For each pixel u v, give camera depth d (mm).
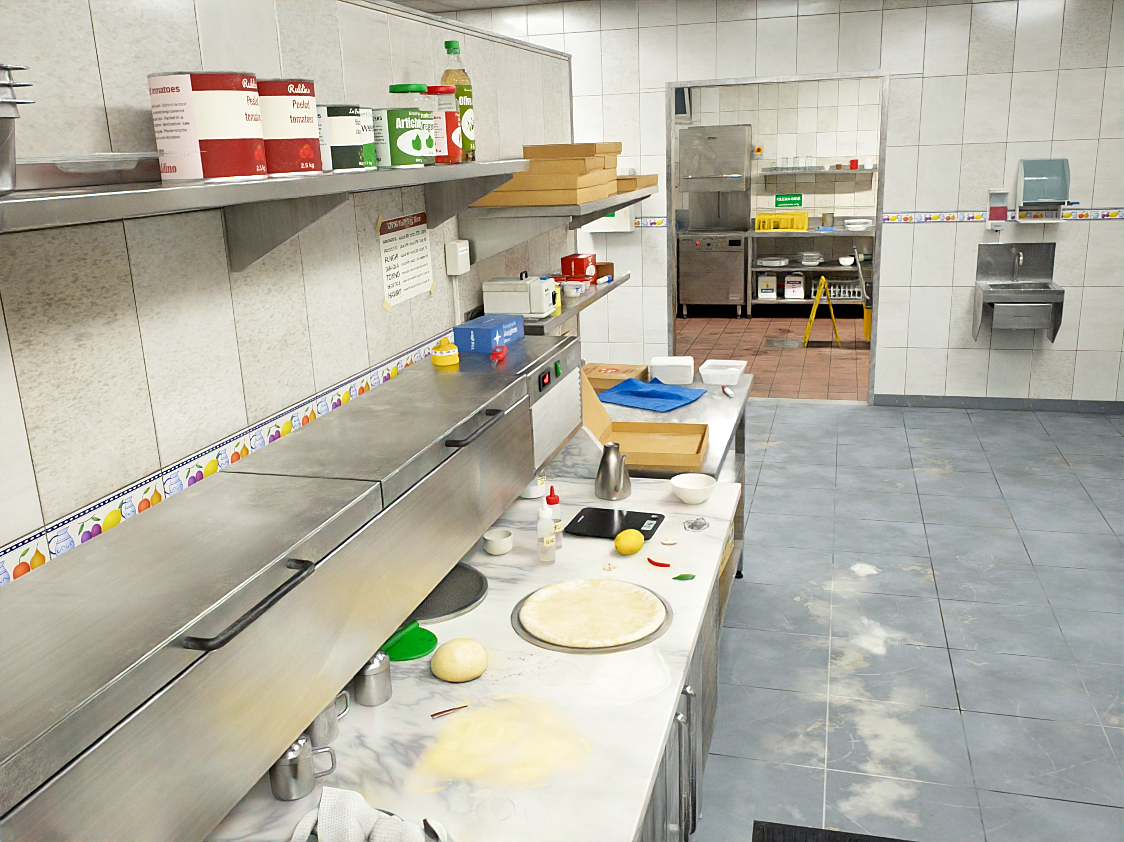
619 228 6710
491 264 3122
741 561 4129
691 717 1889
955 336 6442
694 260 10072
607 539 2358
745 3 6255
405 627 1927
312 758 1470
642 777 1471
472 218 2820
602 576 2155
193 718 1116
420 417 1928
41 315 1373
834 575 4150
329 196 1696
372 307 2341
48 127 1372
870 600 3915
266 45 1875
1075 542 4381
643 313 6981
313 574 1363
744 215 10435
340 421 1923
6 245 1311
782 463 5603
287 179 1453
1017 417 6310
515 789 1455
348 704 1641
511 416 2166
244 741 1216
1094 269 6110
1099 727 3029
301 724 1347
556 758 1524
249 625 1217
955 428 6130
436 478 1771
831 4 6120
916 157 6220
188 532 1379
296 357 2022
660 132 6614
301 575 1261
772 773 2874
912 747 2968
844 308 10505
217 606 1159
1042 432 5979
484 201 2843
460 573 2182
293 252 1995
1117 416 6244
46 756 913
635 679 1739
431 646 1873
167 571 1251
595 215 3931
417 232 2567
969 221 6234
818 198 10279
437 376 2274
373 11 2290
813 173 9943
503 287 2938
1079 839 2558
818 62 6229
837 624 3734
